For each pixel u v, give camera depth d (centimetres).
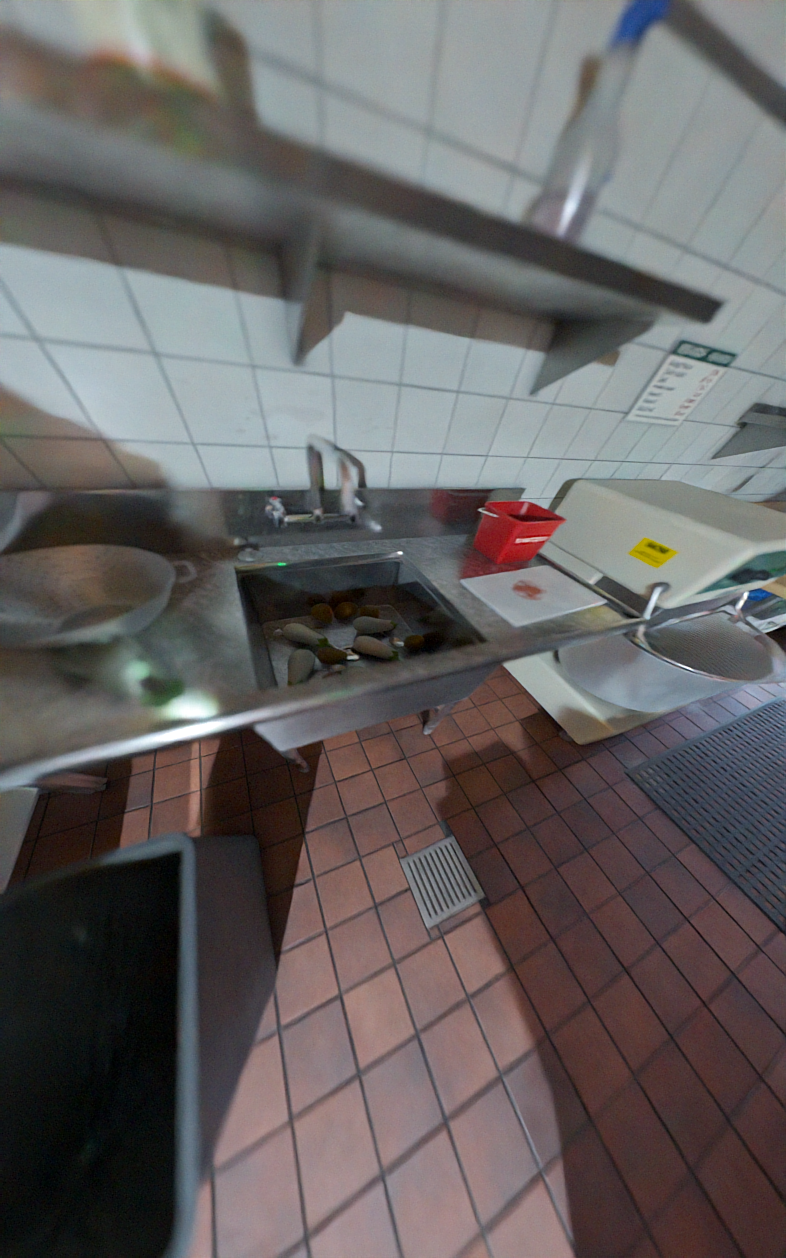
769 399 105.5
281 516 74.1
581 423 88.7
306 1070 70.2
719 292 70.7
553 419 84.6
